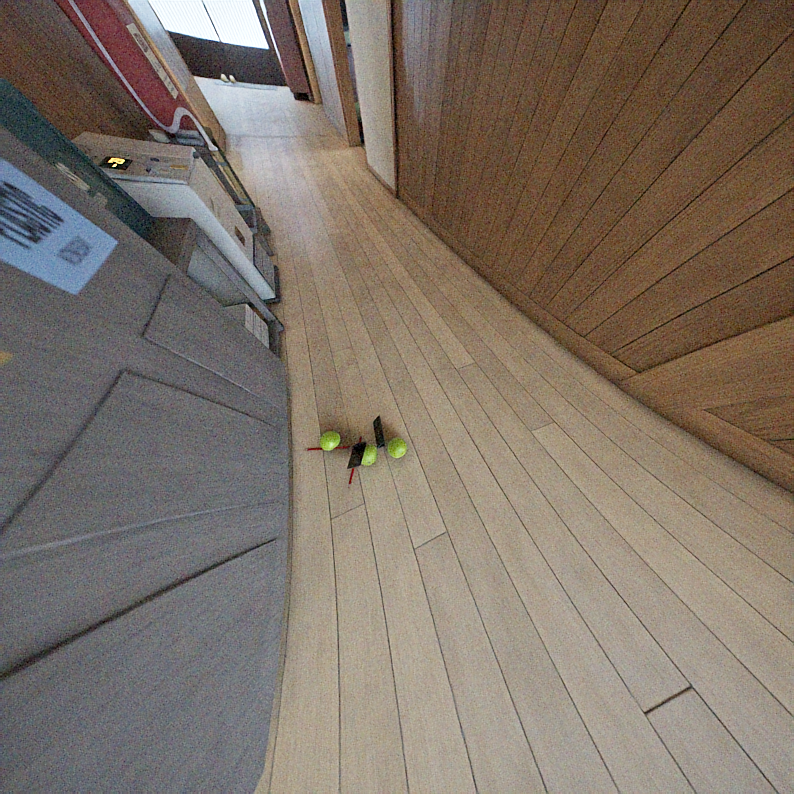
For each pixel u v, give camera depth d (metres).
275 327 0.944
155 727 0.281
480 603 0.486
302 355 0.933
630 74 0.625
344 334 1.003
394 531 0.554
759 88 0.511
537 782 0.410
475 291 1.161
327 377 0.856
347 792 0.410
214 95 4.442
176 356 0.398
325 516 0.580
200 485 0.353
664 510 0.580
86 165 0.560
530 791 0.408
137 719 0.270
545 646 0.463
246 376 0.555
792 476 0.598
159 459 0.316
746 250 0.536
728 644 0.484
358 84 2.152
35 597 0.231
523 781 0.410
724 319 0.574
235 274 0.784
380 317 1.067
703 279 0.578
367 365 0.885
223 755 0.337
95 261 0.362
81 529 0.251
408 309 1.096
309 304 1.152
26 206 0.334
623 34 0.633
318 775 0.417
